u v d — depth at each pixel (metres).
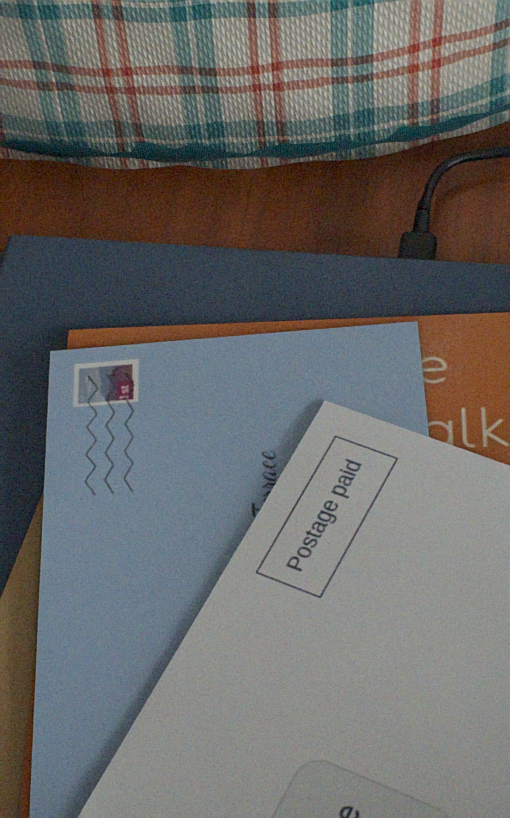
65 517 0.563
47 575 0.551
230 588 0.542
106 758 0.515
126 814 0.503
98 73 0.650
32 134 0.678
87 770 0.513
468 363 0.586
